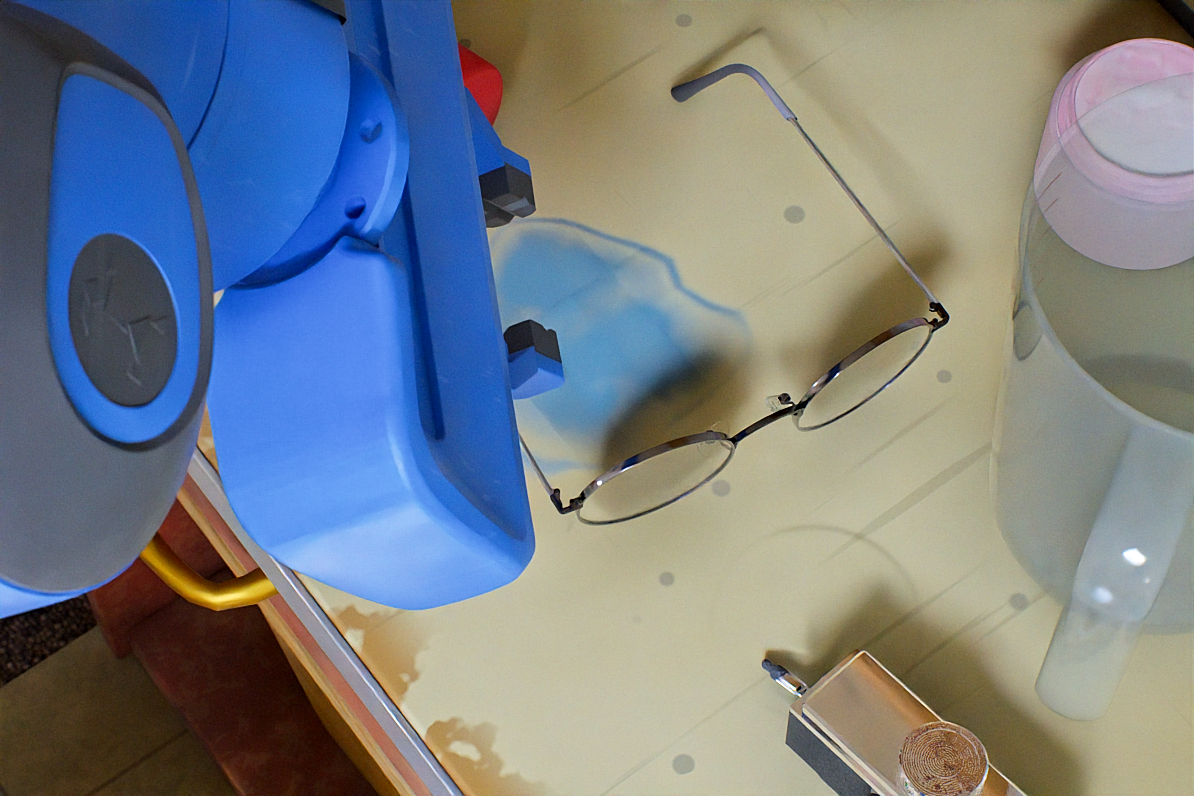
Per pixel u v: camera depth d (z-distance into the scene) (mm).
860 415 901
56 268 501
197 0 582
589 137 952
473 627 866
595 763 845
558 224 935
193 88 582
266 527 654
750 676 858
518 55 968
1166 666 859
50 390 495
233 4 592
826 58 967
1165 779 842
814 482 889
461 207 712
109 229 516
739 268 927
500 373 702
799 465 892
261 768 1717
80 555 515
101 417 508
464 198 715
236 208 608
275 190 613
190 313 534
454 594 688
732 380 907
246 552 1009
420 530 651
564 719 851
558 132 953
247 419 656
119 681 1780
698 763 845
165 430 523
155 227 529
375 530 650
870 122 954
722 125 954
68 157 510
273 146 606
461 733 849
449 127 720
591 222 935
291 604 894
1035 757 845
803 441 896
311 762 1719
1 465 494
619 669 859
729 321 917
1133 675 858
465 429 678
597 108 957
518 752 846
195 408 529
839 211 937
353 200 668
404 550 659
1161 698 854
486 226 779
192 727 1740
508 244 932
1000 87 961
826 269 927
